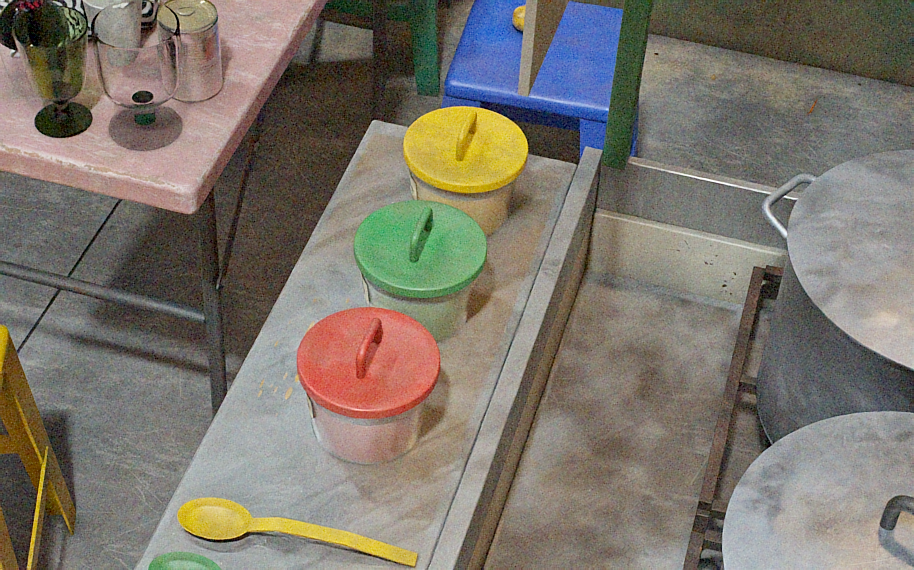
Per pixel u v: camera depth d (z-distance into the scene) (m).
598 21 2.713
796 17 3.344
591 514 1.559
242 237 2.963
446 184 1.577
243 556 1.354
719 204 1.703
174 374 2.718
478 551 1.455
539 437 1.625
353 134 3.187
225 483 1.408
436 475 1.424
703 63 3.401
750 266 1.735
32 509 2.507
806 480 1.195
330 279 1.594
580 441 1.623
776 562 1.142
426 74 3.253
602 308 1.759
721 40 3.431
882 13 3.282
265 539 1.368
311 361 1.401
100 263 2.900
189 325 2.800
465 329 1.553
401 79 3.319
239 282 2.880
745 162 3.175
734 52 3.433
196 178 1.977
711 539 1.443
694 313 1.759
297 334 1.539
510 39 2.666
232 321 2.811
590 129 2.580
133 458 2.586
